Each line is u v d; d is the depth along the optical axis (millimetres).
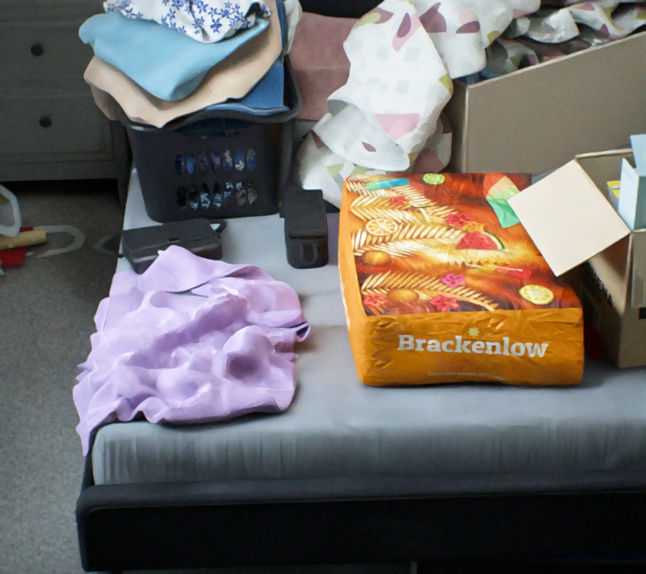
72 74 4199
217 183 3406
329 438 2790
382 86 3344
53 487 3389
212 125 3307
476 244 3001
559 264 2807
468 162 3435
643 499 2801
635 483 2789
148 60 3328
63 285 4097
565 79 3492
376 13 3430
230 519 2798
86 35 3418
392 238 3027
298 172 3433
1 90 4218
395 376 2851
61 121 4270
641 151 2731
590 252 2788
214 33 3275
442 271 2916
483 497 2788
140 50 3340
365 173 3367
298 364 2947
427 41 3313
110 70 3377
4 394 3686
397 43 3347
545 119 3512
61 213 4427
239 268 3177
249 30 3300
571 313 2817
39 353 3829
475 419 2798
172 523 2799
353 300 2880
